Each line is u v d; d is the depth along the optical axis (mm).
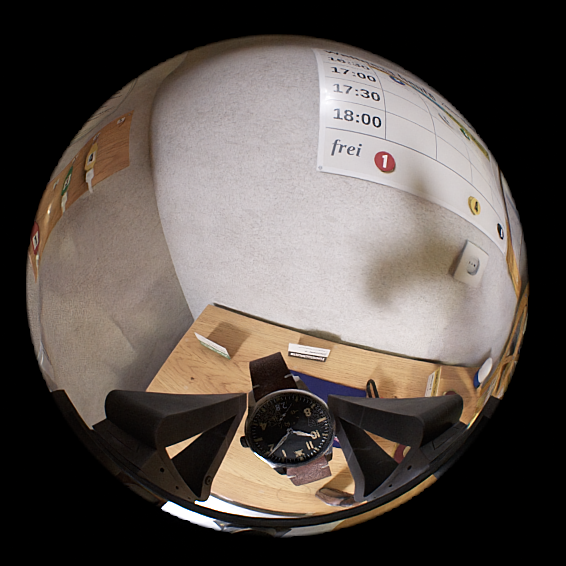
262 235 391
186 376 404
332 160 250
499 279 207
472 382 312
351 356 451
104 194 268
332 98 182
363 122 194
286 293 466
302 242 371
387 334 435
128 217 358
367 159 230
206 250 470
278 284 457
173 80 167
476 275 244
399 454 239
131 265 406
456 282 286
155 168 361
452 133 104
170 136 298
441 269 290
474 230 210
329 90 172
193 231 446
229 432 72
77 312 259
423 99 71
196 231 443
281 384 91
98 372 315
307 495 205
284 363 99
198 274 538
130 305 425
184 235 464
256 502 188
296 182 303
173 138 301
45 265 118
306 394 83
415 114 138
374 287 373
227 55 104
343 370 425
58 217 133
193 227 438
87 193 216
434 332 377
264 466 267
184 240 475
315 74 159
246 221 383
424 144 171
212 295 575
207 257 483
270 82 191
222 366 431
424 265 302
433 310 346
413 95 90
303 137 250
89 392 259
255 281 477
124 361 414
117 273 368
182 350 454
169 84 179
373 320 424
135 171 325
